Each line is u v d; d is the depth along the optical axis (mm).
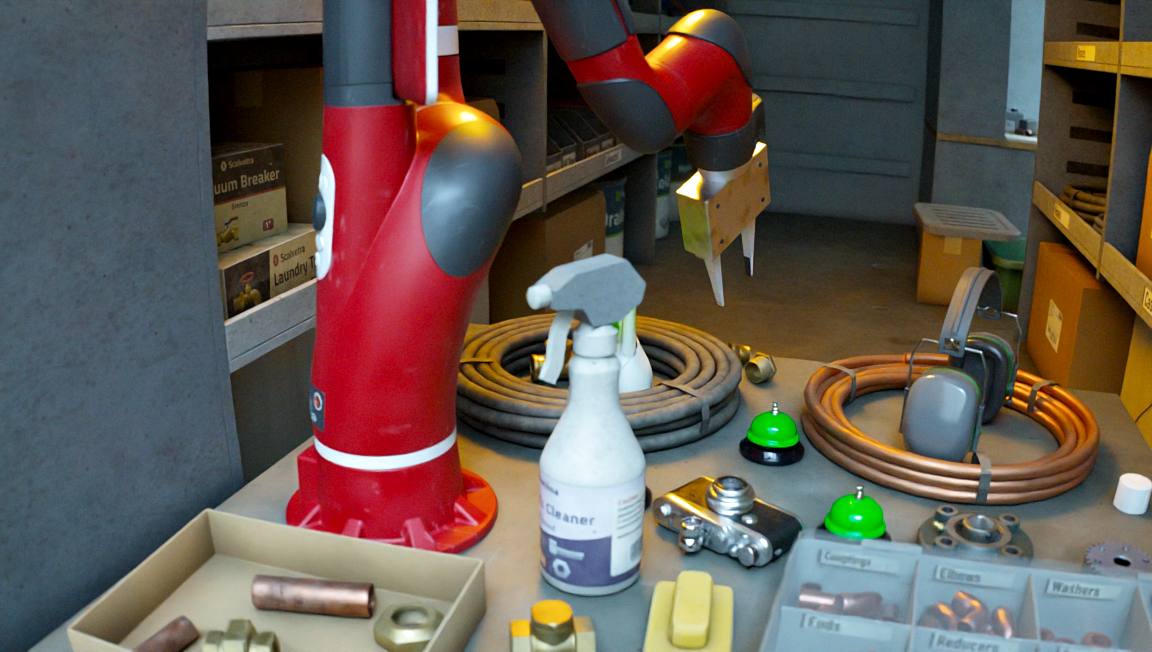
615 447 738
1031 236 2096
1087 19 1897
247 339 945
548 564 774
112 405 750
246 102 1164
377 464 806
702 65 921
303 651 672
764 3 3463
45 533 673
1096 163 1992
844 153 3558
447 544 824
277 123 1158
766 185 1143
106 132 704
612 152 2257
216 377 898
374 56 725
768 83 3556
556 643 656
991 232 2375
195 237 843
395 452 805
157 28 743
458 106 837
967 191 2778
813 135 3574
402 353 772
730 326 2268
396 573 751
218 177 986
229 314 962
